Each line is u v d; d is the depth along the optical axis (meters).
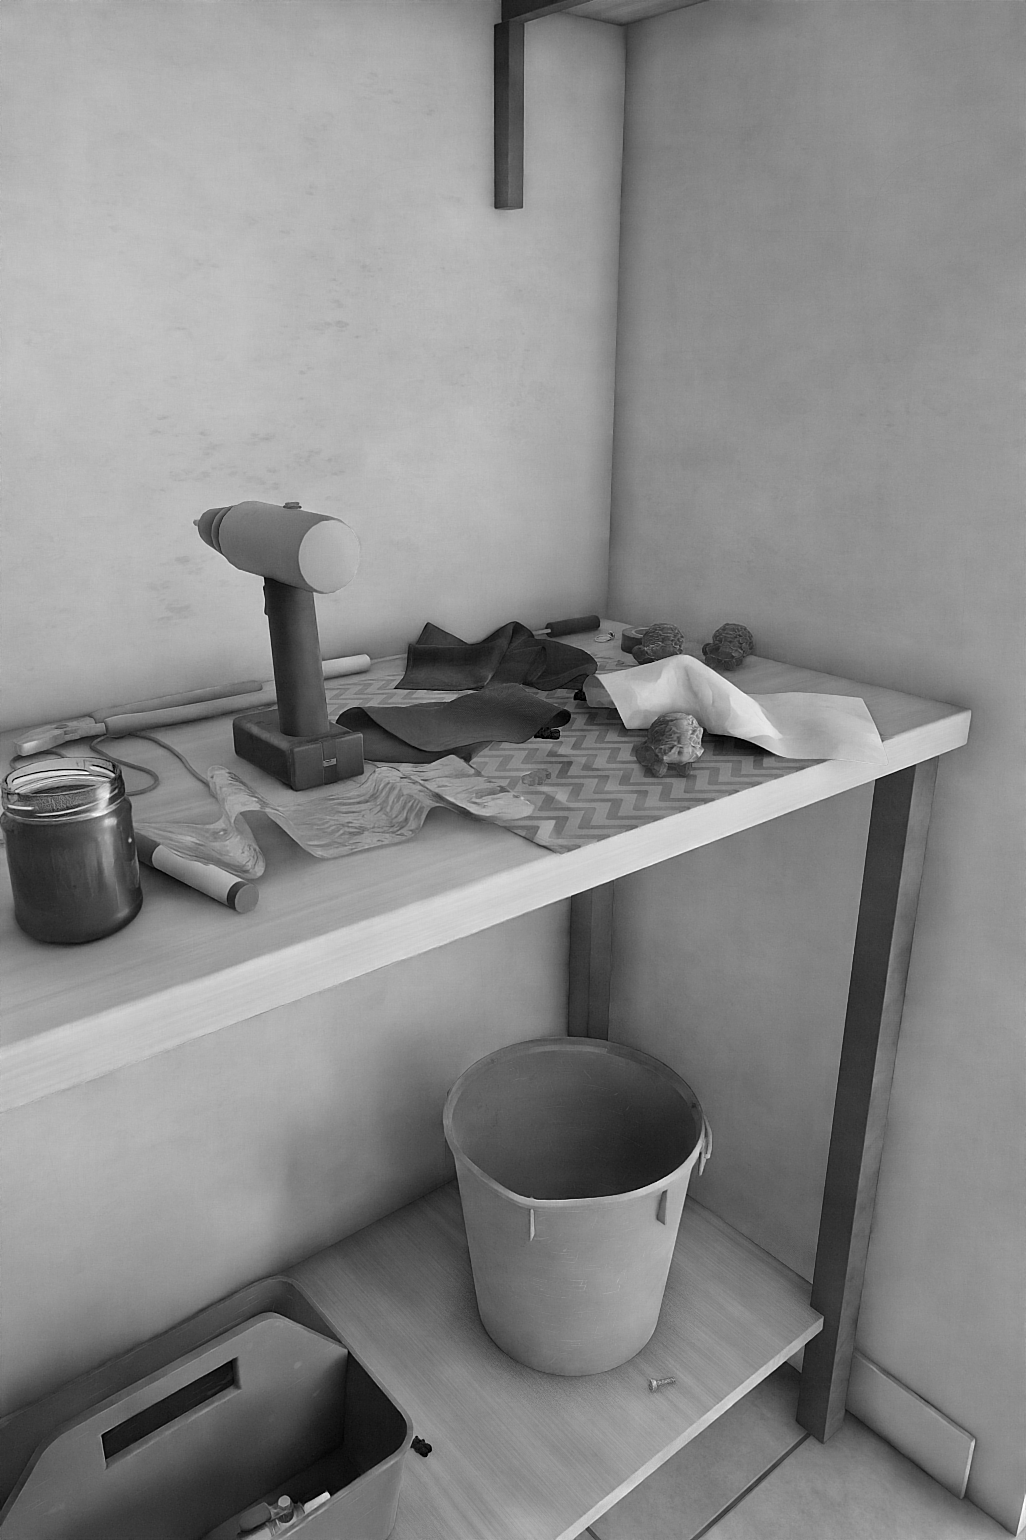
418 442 1.167
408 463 1.166
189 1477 1.009
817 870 1.240
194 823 0.779
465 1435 1.143
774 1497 1.272
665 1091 1.287
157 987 0.578
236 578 1.080
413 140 1.072
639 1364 1.224
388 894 0.678
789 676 1.137
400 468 1.162
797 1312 1.290
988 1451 1.234
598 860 0.760
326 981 0.639
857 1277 1.265
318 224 1.036
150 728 0.959
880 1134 1.202
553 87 1.154
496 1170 1.339
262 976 0.610
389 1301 1.304
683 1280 1.334
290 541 0.770
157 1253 1.238
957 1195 1.191
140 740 0.945
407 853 0.733
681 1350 1.241
